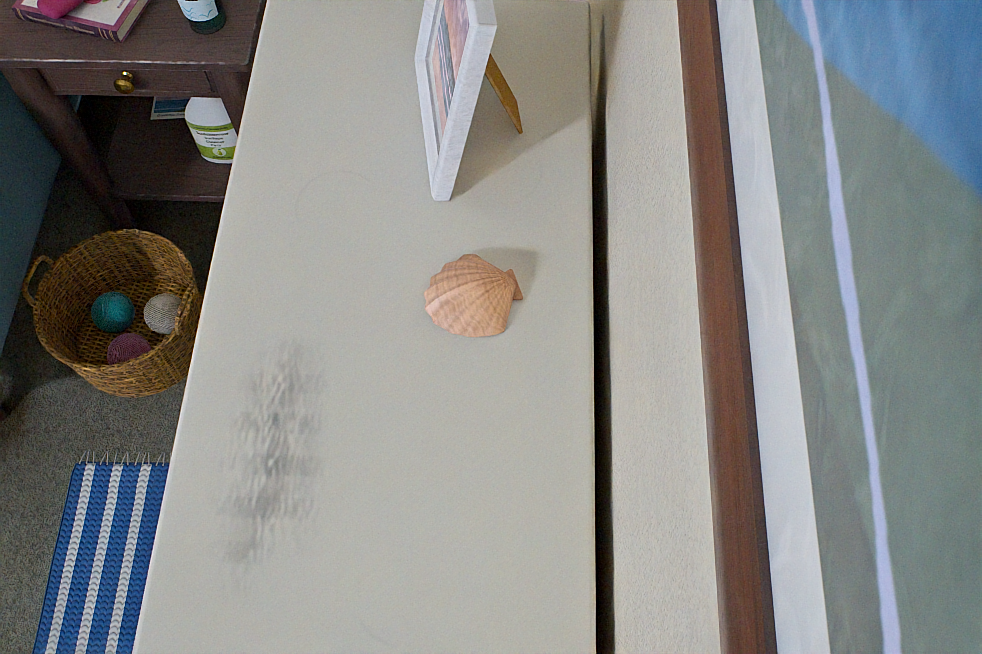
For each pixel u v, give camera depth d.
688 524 0.410
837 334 0.206
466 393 0.751
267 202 0.837
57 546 1.719
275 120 0.880
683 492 0.425
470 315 0.767
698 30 0.355
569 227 0.823
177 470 0.723
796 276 0.238
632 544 0.596
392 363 0.764
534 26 0.933
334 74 0.906
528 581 0.683
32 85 1.591
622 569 0.644
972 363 0.144
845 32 0.206
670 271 0.482
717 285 0.304
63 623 1.654
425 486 0.716
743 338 0.285
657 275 0.527
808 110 0.232
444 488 0.715
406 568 0.688
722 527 0.273
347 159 0.858
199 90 1.609
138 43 1.515
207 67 1.503
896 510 0.171
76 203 2.073
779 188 0.256
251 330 0.778
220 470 0.722
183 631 0.667
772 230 0.262
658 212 0.531
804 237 0.232
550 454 0.728
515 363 0.763
